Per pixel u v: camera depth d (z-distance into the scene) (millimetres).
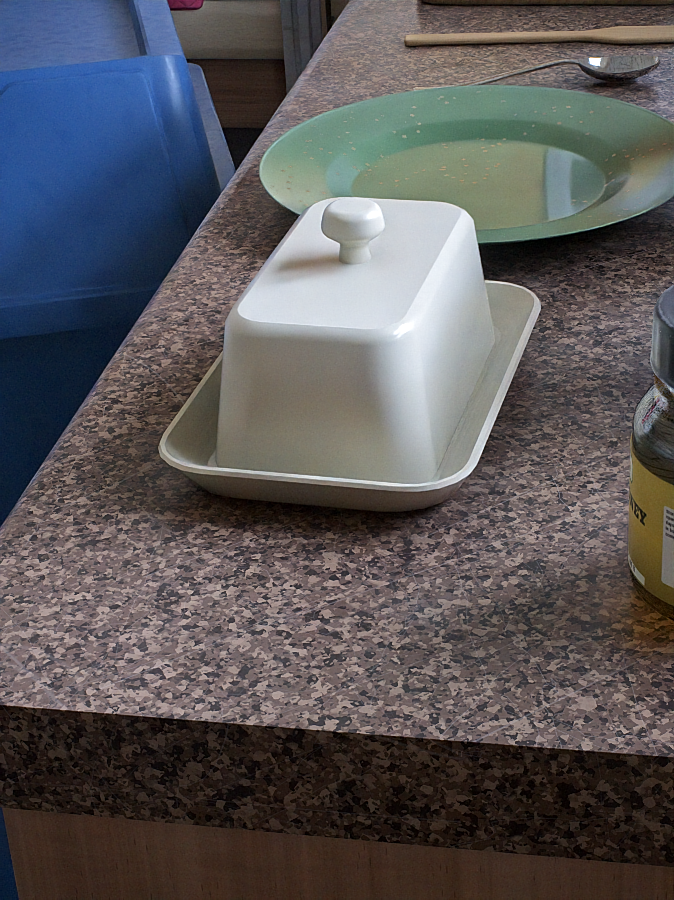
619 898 562
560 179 897
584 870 560
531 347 759
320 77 1071
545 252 840
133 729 564
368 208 677
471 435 677
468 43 1107
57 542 649
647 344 756
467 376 709
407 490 634
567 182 893
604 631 586
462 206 874
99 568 633
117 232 1333
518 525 642
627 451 682
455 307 694
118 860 594
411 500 639
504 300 768
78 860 598
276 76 3643
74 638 598
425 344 654
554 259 833
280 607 607
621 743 537
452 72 1066
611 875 559
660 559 576
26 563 638
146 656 588
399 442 649
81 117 1303
